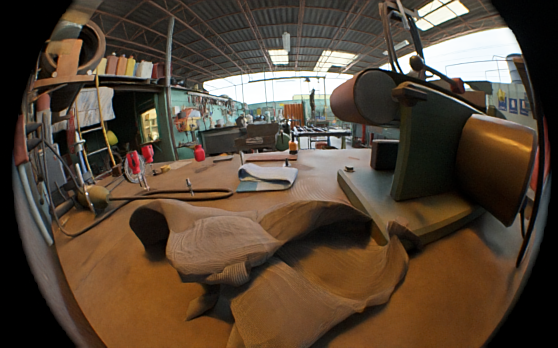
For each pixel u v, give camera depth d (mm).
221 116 5148
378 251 109
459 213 94
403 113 120
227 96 5513
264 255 78
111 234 132
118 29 1157
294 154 496
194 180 348
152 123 4238
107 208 202
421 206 129
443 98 96
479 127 70
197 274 58
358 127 5398
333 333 59
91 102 711
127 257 105
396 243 91
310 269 107
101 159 2402
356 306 58
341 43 4881
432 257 88
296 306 54
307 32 4254
